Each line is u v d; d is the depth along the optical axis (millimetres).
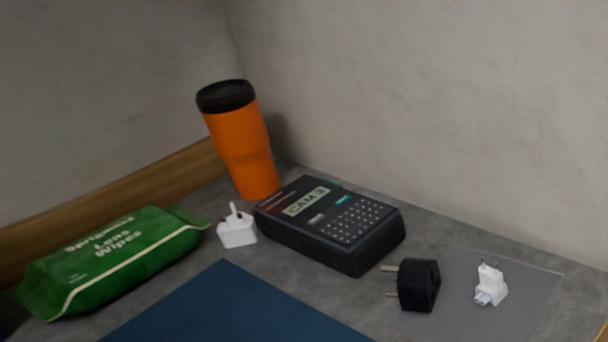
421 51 642
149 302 609
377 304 620
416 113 707
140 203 730
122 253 606
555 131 617
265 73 821
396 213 681
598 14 512
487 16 571
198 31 754
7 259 614
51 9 600
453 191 758
